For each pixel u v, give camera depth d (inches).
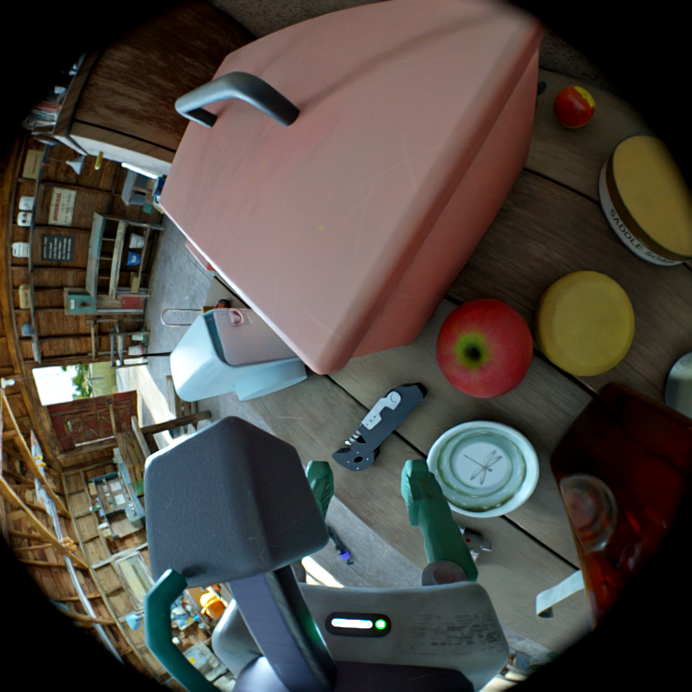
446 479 7.46
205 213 6.05
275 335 8.42
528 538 5.96
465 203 3.87
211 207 5.84
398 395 8.16
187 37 5.59
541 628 4.65
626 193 3.26
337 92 3.32
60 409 118.08
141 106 6.94
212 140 6.02
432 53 2.24
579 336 4.37
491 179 4.07
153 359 134.24
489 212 5.48
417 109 2.61
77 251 90.22
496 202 5.42
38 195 55.94
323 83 3.47
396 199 3.01
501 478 6.48
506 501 6.08
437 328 7.92
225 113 5.63
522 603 5.55
